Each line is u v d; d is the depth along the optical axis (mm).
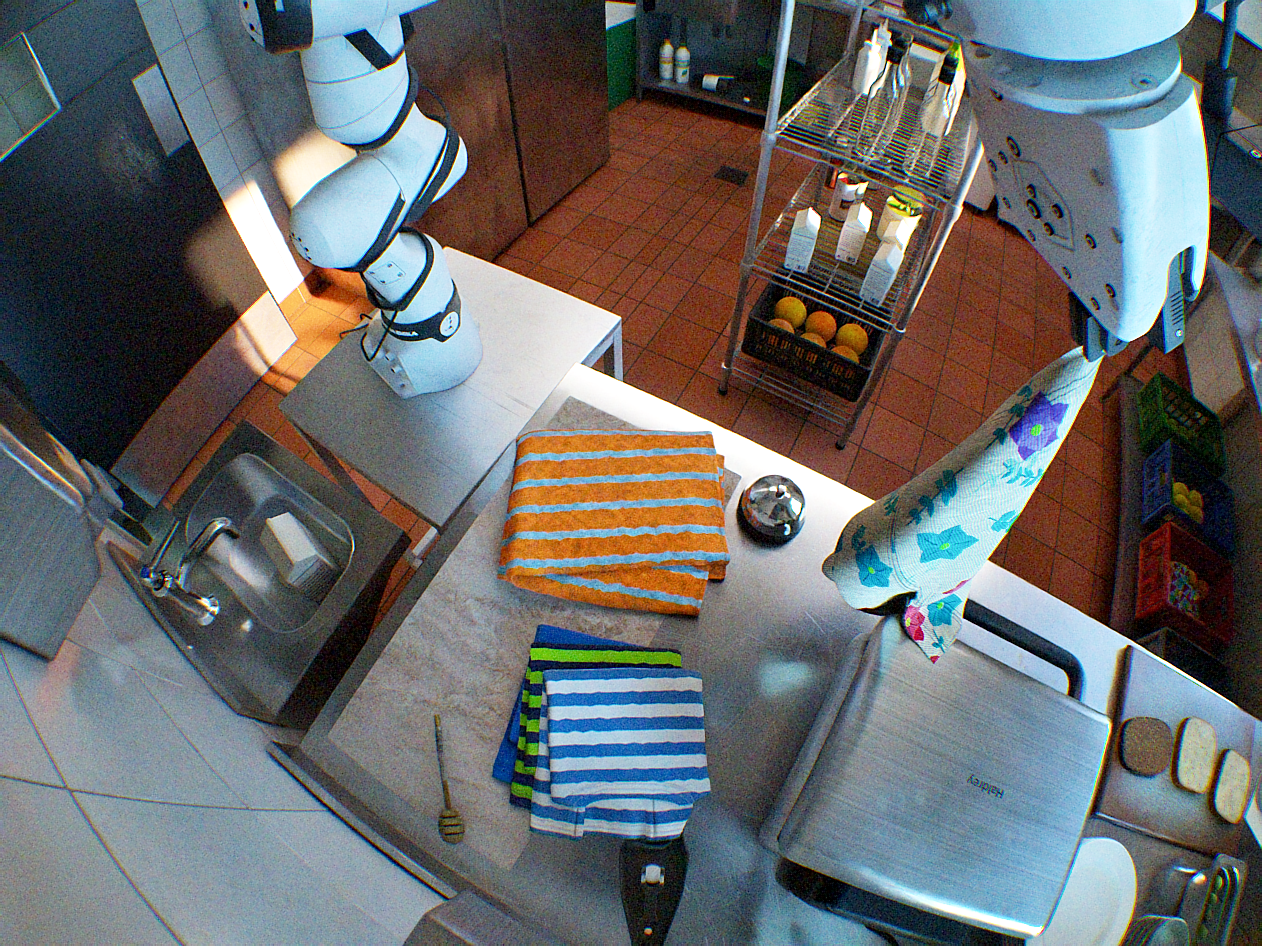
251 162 1588
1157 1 56
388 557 730
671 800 529
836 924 470
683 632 636
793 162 2655
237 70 1261
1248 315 1003
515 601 652
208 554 773
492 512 706
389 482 804
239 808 344
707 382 1932
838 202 1461
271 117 1411
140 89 937
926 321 2099
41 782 161
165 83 1000
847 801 420
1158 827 449
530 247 2288
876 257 1255
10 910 81
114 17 715
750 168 2606
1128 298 135
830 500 712
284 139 1485
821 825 411
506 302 973
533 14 1574
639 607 639
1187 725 500
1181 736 496
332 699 592
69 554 265
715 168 2597
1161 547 1256
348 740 569
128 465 1519
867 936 459
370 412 865
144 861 186
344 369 910
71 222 964
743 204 2441
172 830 237
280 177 1686
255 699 609
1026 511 1690
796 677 608
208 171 1444
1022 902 352
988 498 330
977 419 1869
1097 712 437
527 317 954
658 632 636
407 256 668
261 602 785
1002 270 2300
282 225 1878
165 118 1073
